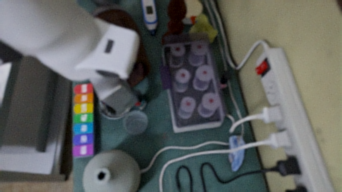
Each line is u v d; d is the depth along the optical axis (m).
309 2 0.346
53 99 1.280
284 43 0.420
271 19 0.451
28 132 1.121
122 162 0.438
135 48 0.303
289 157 0.393
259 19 0.496
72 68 0.290
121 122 0.573
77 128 0.538
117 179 0.415
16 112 1.152
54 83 1.292
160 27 0.674
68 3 0.236
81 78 0.317
